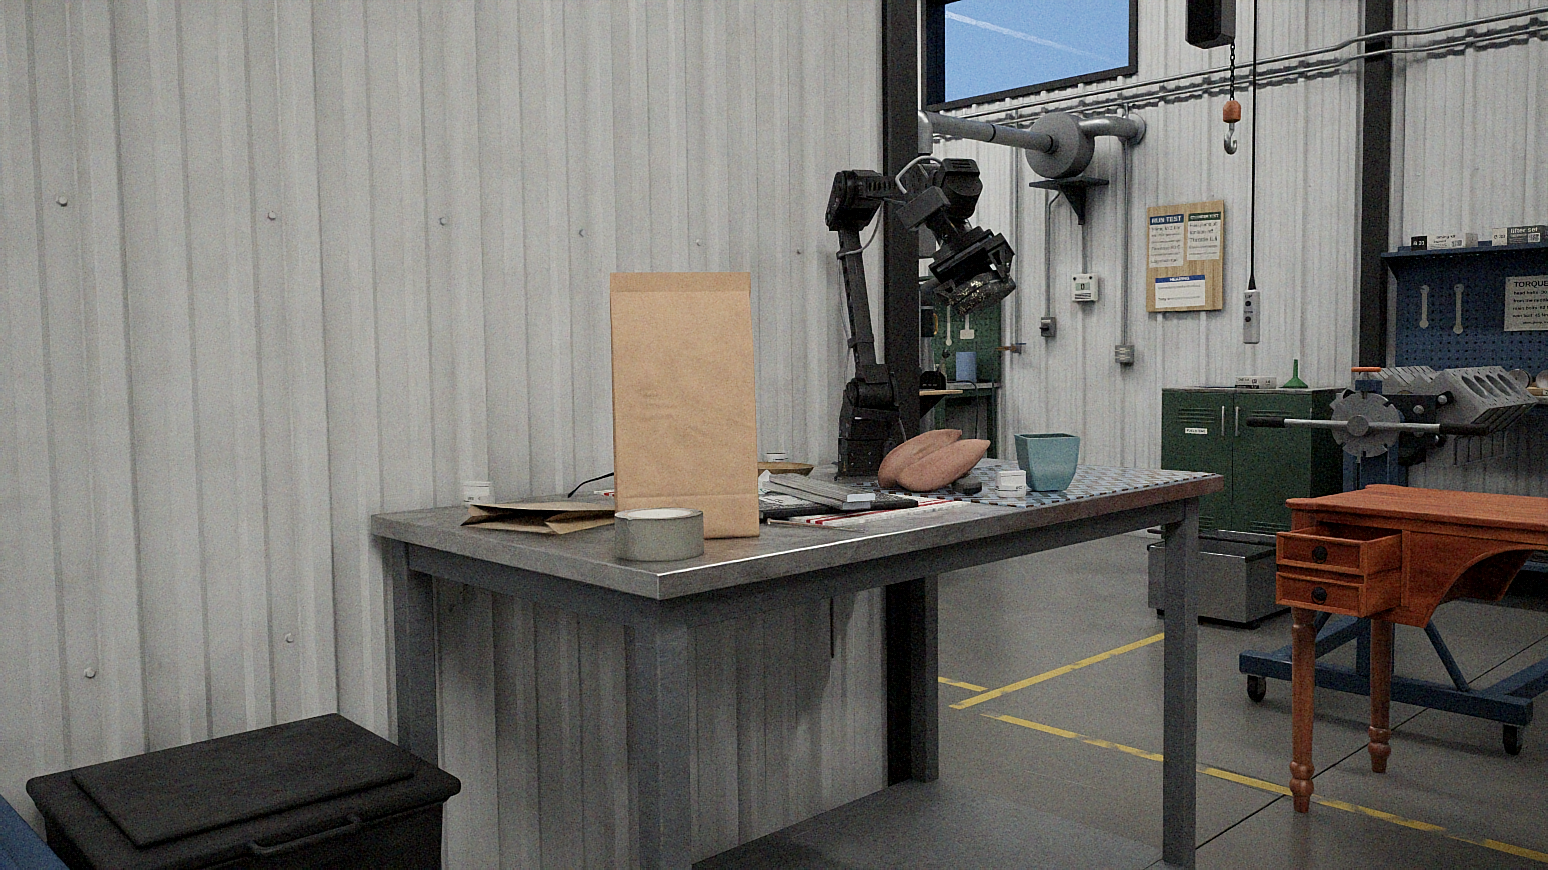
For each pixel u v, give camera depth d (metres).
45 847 1.276
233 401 1.690
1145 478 2.117
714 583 1.351
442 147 1.894
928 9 8.039
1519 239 5.396
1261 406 6.055
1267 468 6.050
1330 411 6.025
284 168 1.724
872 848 2.307
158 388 1.623
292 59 1.709
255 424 1.706
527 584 1.548
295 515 1.756
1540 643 4.495
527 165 2.001
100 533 1.574
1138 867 2.207
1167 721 2.218
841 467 2.290
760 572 1.399
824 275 2.465
